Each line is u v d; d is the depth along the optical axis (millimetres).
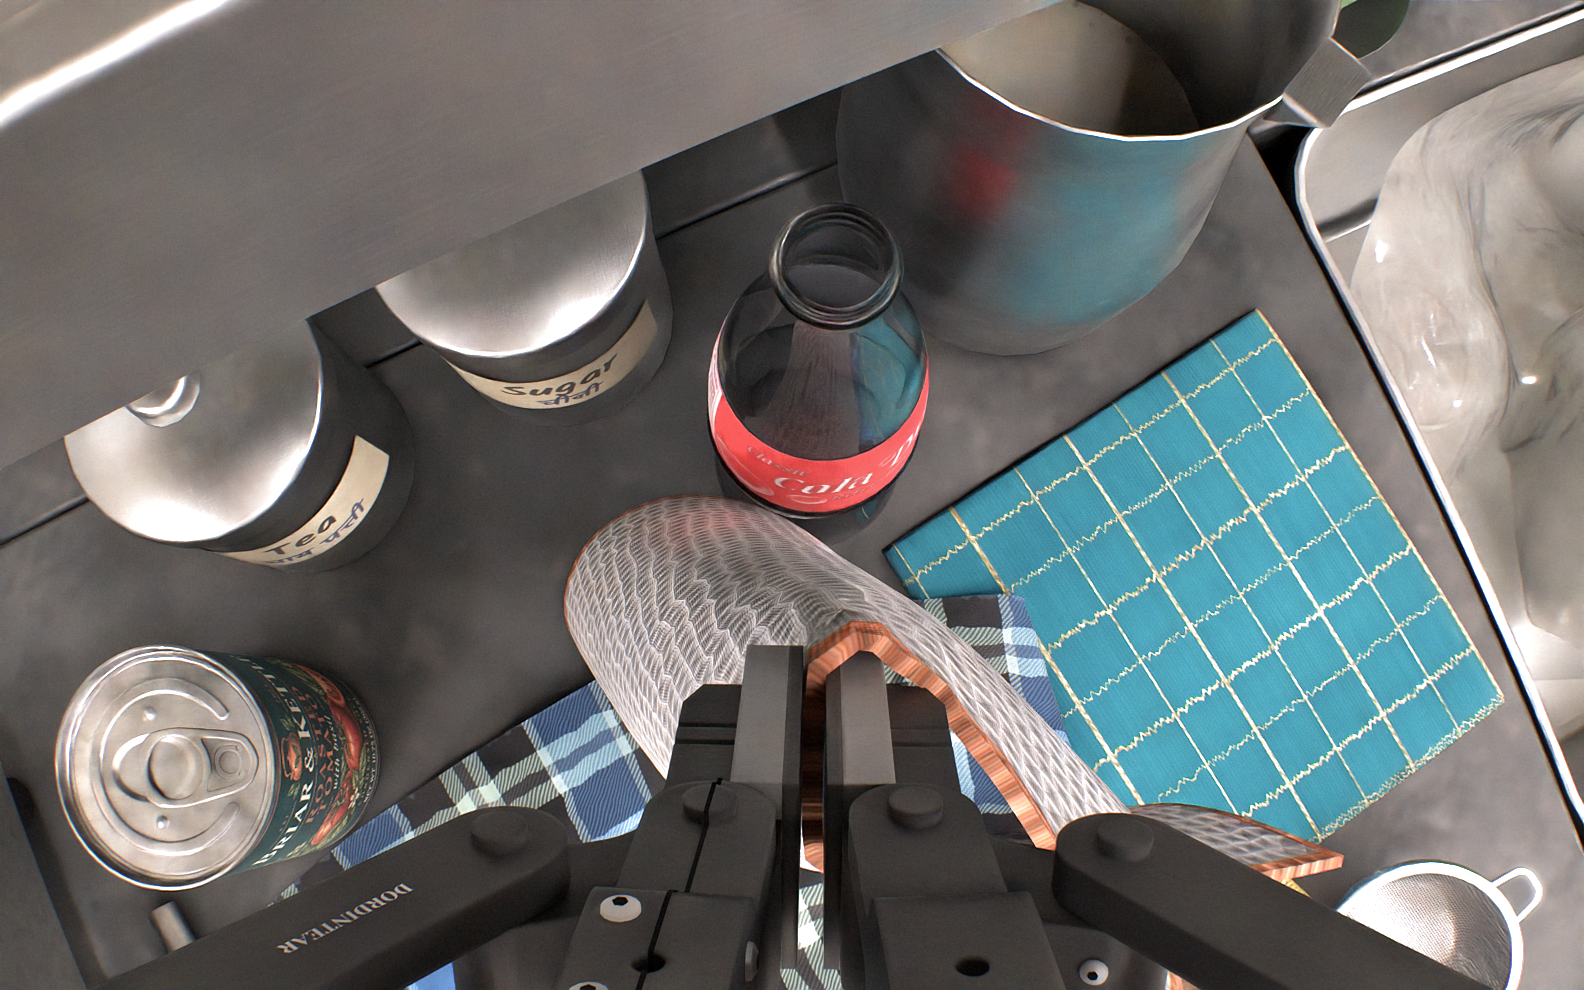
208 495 355
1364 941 102
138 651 357
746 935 102
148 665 358
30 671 455
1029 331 419
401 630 458
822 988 394
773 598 216
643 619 293
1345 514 459
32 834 446
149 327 55
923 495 464
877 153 373
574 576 393
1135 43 433
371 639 457
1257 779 445
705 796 124
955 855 117
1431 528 462
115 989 95
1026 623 446
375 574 461
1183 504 460
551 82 52
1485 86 531
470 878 113
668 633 265
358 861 441
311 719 390
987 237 363
